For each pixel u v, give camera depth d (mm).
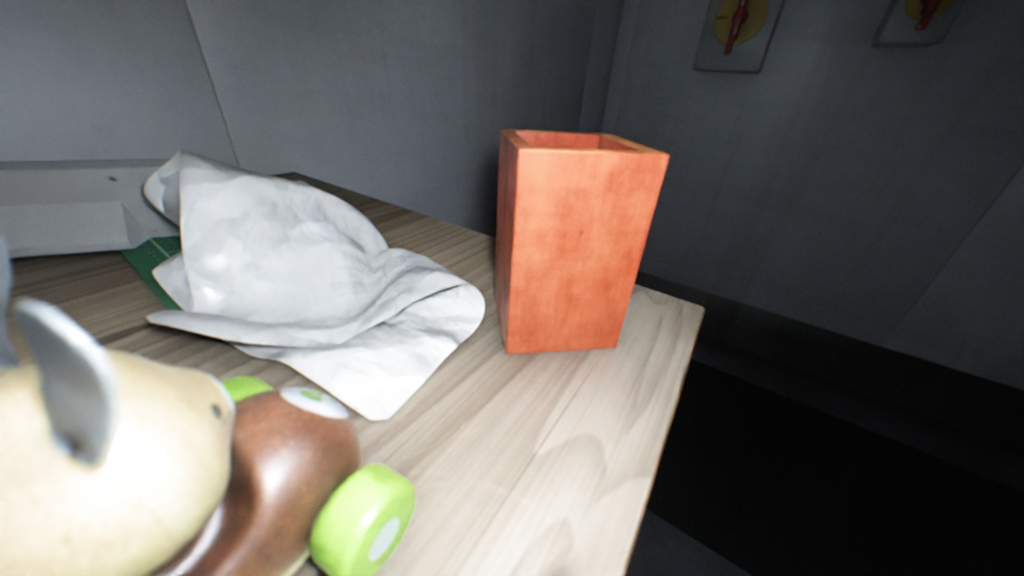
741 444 1151
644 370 198
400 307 196
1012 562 891
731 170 1332
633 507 132
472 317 225
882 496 1025
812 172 1203
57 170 247
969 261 1077
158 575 81
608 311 197
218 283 212
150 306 223
